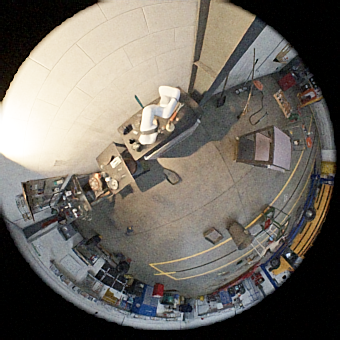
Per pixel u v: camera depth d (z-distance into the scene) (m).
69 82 0.243
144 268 2.149
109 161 1.097
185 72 0.730
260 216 1.564
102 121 0.799
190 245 1.872
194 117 0.828
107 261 2.384
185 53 0.464
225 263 1.717
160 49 0.371
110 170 1.169
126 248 2.155
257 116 1.524
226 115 1.667
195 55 0.478
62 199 1.335
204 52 0.422
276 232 1.351
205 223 1.808
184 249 1.898
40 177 0.508
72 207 1.267
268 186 1.531
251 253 1.544
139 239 2.052
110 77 0.426
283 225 0.683
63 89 0.246
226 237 1.732
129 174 1.132
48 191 0.752
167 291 2.177
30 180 0.353
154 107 0.549
